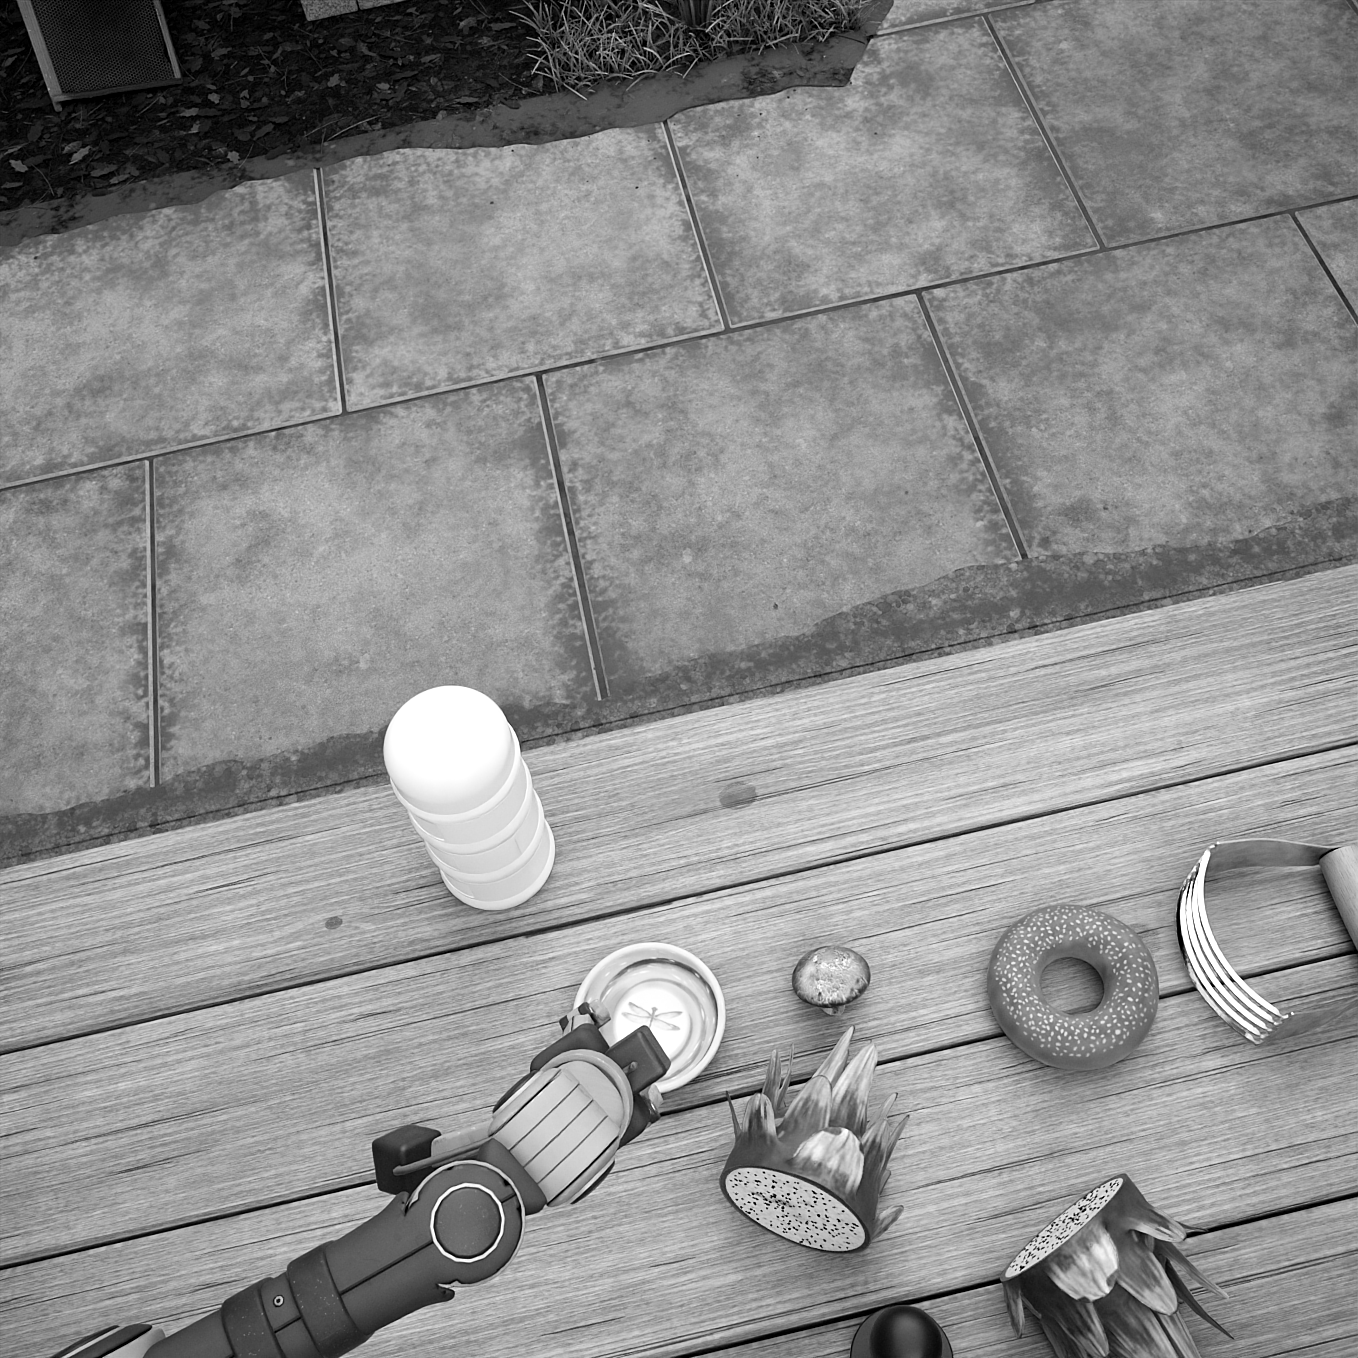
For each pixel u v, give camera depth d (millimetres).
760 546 2113
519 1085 594
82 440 2325
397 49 2763
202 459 2284
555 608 2086
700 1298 878
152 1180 941
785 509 2143
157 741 2035
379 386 2329
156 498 2251
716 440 2219
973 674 1078
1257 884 979
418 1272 552
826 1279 877
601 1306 880
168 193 2607
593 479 2201
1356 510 2056
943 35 2651
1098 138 2480
